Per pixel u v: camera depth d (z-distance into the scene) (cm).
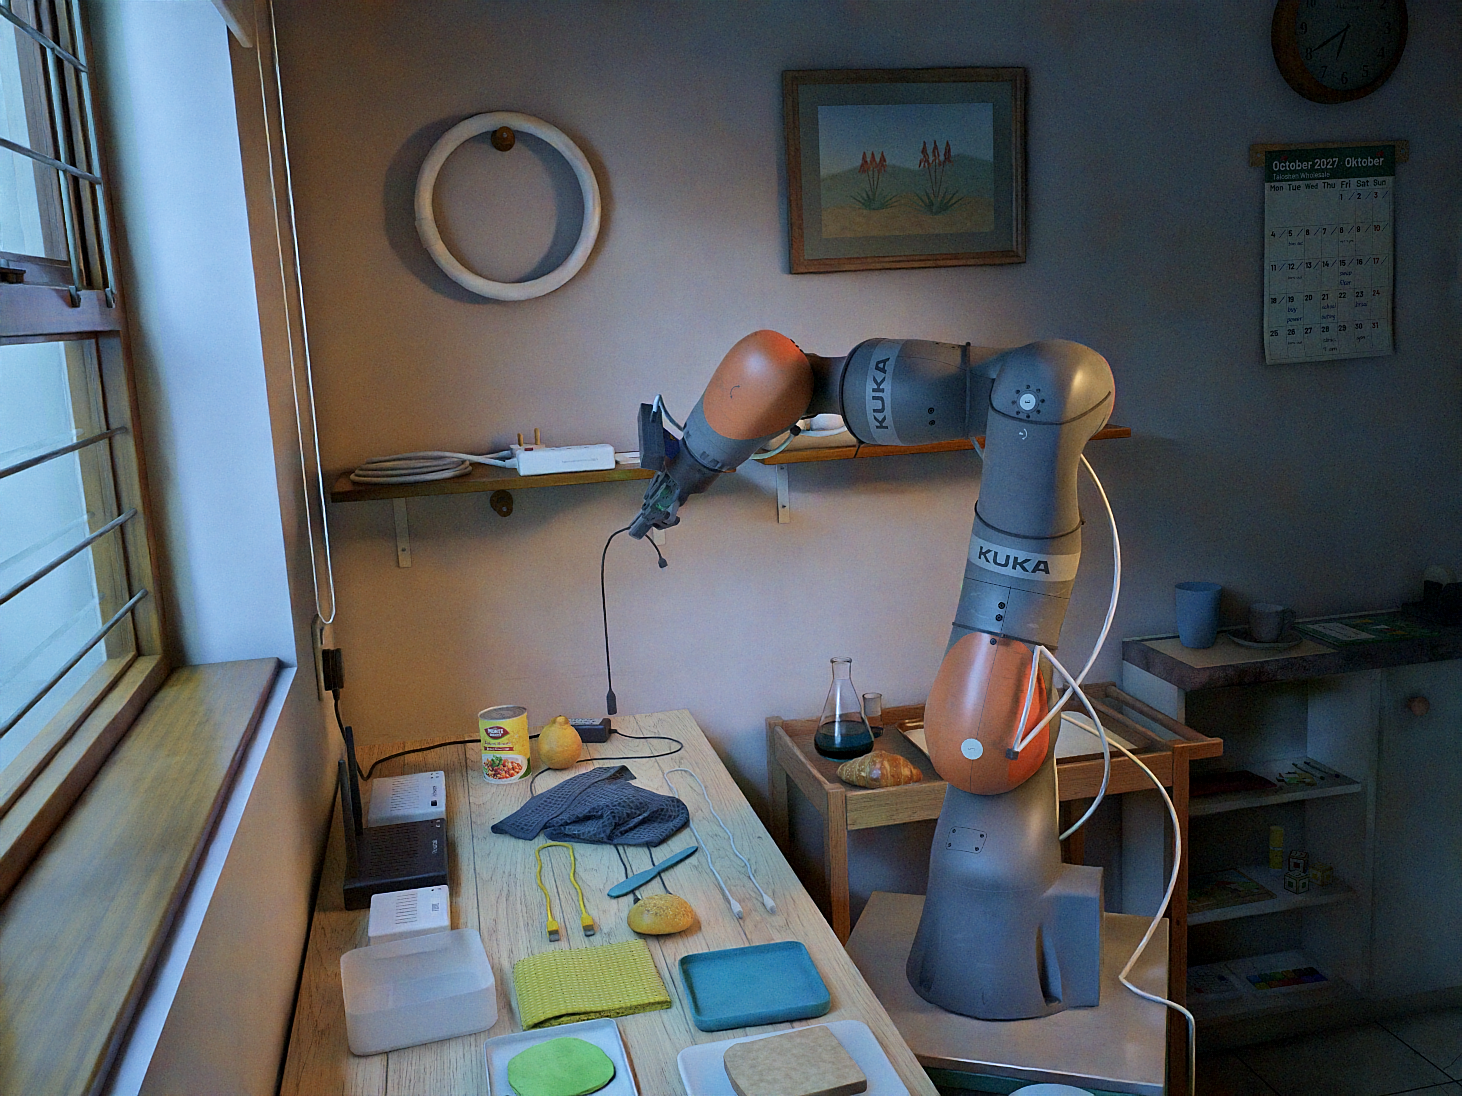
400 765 216.7
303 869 163.0
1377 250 260.4
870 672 252.3
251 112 178.5
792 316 237.8
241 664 170.2
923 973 176.6
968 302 244.7
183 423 166.7
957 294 244.0
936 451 226.8
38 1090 76.6
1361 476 269.1
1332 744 266.3
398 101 217.5
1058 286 248.1
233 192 163.7
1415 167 260.5
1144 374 254.9
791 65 230.6
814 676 249.9
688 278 232.6
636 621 240.6
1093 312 250.5
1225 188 252.3
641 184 228.2
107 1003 86.1
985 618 164.1
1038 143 242.7
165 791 124.9
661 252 230.9
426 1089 125.7
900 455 246.6
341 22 213.7
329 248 218.8
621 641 240.6
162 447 166.6
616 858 176.1
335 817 195.4
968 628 164.8
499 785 205.3
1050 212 245.4
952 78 235.4
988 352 168.9
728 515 241.2
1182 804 222.1
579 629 238.5
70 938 95.6
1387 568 274.0
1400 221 261.7
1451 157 261.9
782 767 245.0
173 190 162.2
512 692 237.7
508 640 236.0
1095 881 172.3
